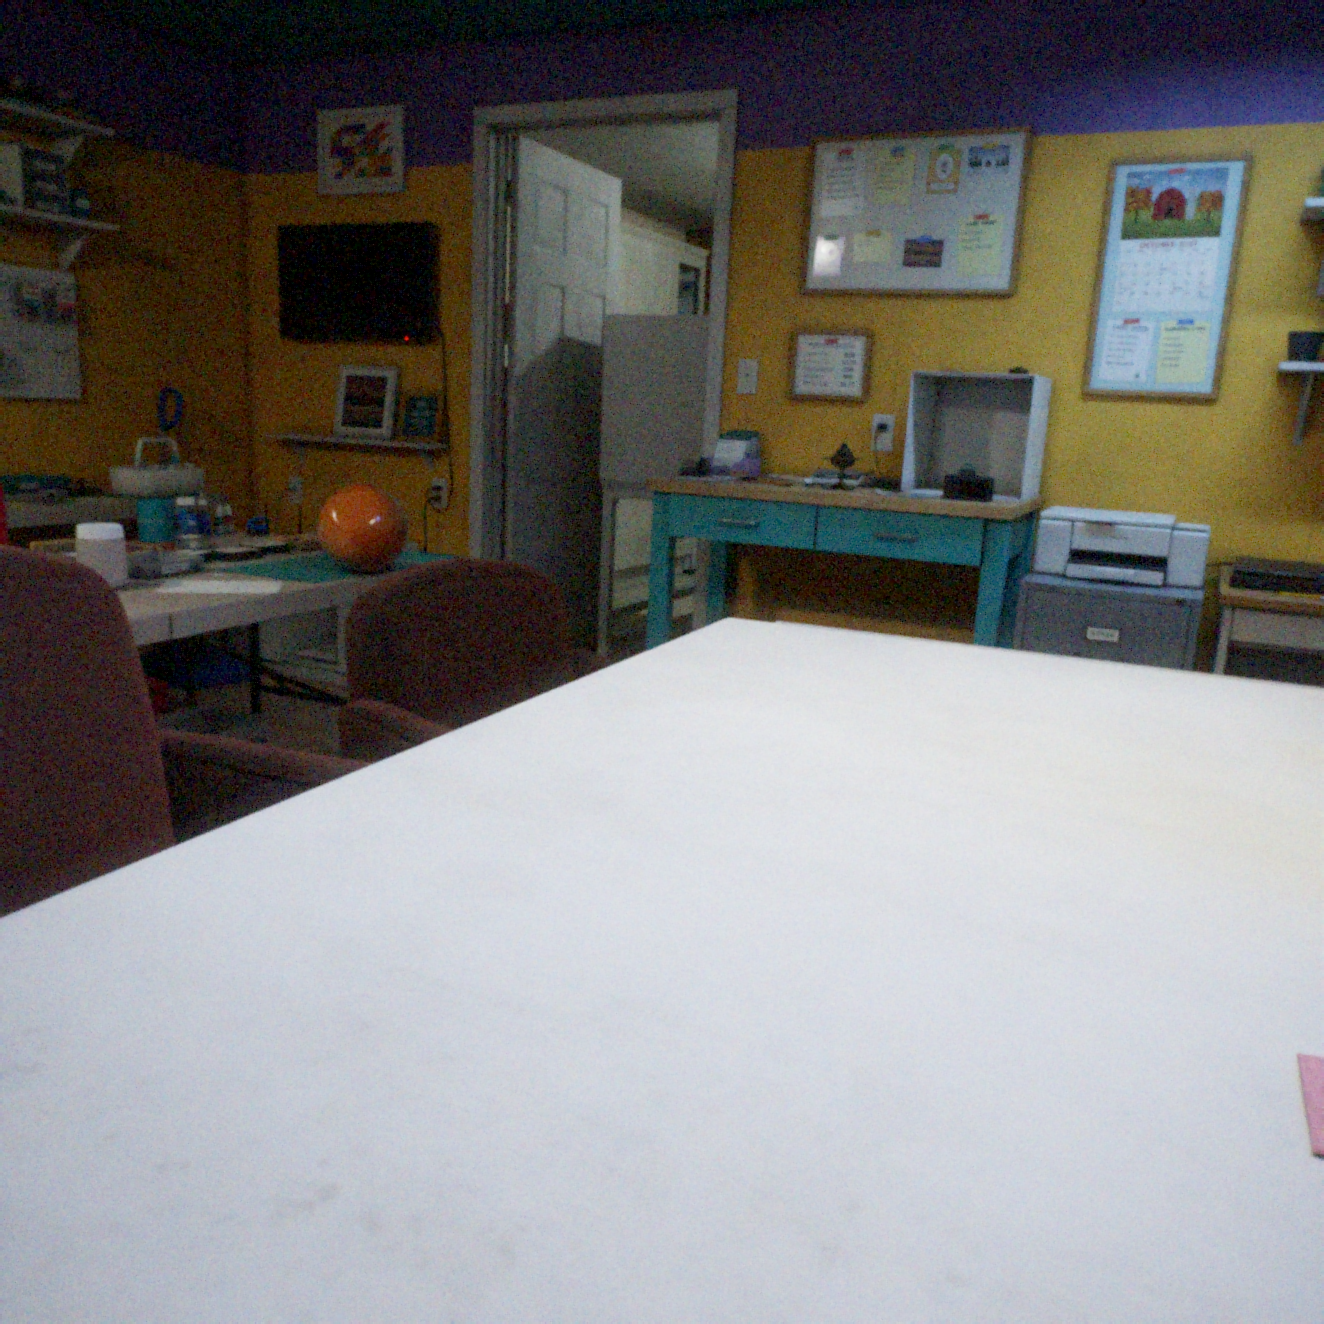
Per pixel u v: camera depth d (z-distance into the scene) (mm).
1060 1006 488
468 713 2246
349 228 4398
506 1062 428
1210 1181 380
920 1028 466
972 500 3160
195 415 4602
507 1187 361
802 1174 373
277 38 4197
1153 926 571
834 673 1086
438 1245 335
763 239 3800
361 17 3914
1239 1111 419
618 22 3839
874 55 3553
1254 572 2900
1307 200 2944
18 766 1259
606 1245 338
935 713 958
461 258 4295
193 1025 443
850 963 518
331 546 2390
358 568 2424
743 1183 368
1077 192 3381
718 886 594
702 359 4678
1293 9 3083
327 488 4752
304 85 4455
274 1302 311
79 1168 360
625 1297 319
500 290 4324
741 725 895
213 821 1524
